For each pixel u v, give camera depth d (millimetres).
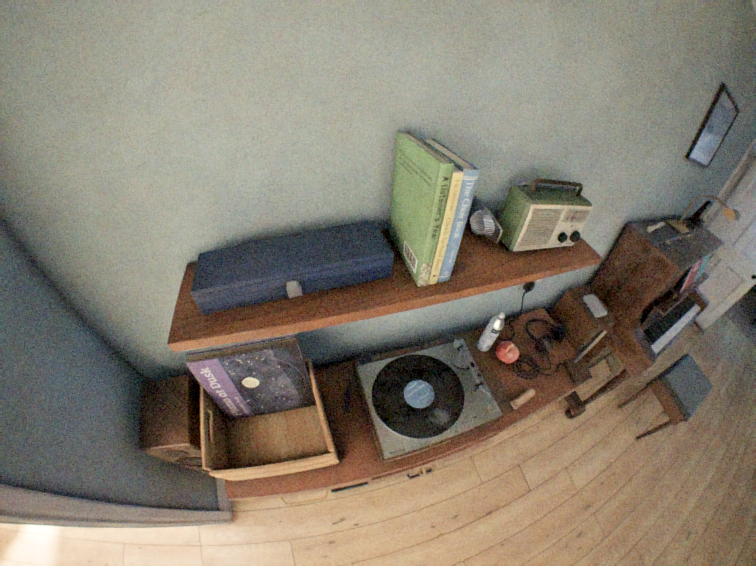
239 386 708
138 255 500
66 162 300
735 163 1017
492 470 1281
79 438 410
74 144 289
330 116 445
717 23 305
